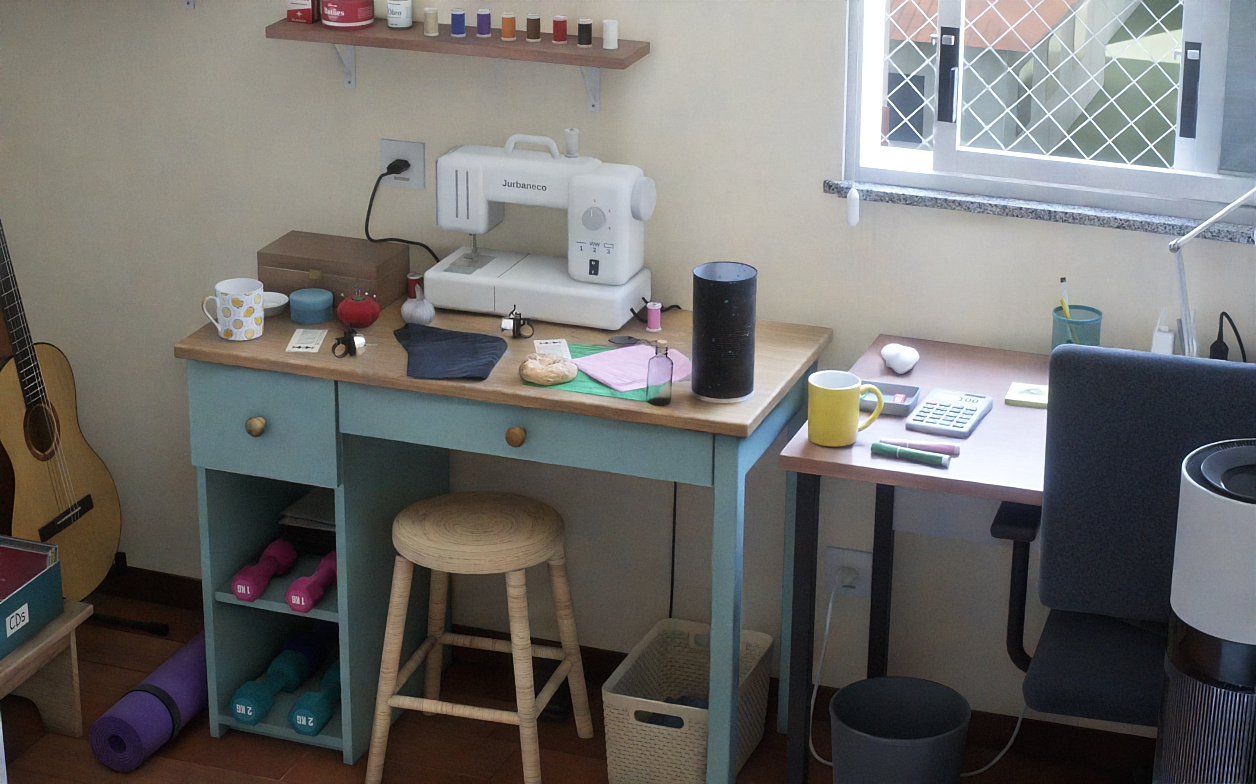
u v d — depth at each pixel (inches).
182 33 195.01
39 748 188.70
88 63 198.81
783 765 186.07
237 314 179.50
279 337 180.88
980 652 185.96
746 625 192.28
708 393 168.99
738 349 167.94
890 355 173.10
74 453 199.56
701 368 168.85
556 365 171.81
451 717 193.28
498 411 172.83
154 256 201.72
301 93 192.81
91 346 206.40
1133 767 183.89
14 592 180.49
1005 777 183.80
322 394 177.34
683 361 173.58
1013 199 175.47
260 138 195.20
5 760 186.97
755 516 189.38
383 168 191.80
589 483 193.59
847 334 182.59
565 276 183.81
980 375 173.22
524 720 178.60
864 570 187.10
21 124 202.69
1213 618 134.66
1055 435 148.72
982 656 186.00
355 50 190.13
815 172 179.93
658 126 183.21
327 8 185.15
